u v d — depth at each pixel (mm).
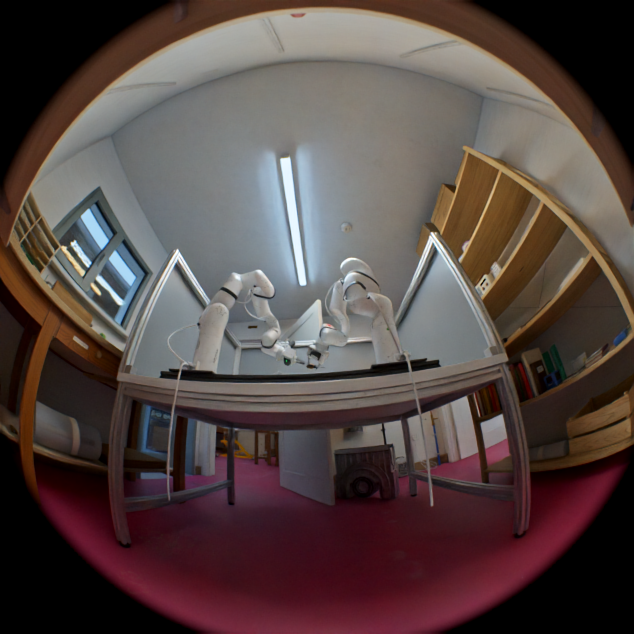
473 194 1122
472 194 1123
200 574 192
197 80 585
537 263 785
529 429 817
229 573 253
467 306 795
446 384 537
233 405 513
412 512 782
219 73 602
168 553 236
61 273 587
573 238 511
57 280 539
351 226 1891
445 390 517
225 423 1324
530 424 822
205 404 509
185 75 428
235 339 1788
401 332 1626
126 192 1151
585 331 483
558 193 522
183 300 1069
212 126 1010
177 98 719
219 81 716
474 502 607
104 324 1054
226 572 254
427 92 823
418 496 1028
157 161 1101
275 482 1994
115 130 654
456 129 1034
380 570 304
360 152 1314
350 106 1002
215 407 506
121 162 954
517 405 448
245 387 535
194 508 792
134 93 307
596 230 320
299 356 1849
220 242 1936
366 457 1407
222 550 404
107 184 892
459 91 734
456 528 436
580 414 353
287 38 324
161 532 363
